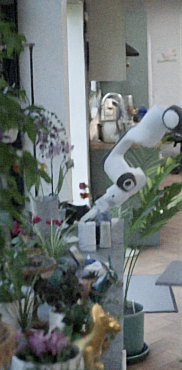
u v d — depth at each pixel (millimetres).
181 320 5250
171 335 4989
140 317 4575
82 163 6559
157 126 3315
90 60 6906
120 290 3068
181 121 3195
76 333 2296
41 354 2016
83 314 2251
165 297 5710
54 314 2483
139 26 10045
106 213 3974
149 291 5857
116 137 6747
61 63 4229
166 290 5863
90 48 6888
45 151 4317
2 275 2417
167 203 4478
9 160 2315
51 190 4354
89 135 7022
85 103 6532
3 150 2014
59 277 2890
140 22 10036
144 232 4423
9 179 2019
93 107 8673
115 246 3718
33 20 4194
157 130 3324
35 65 4237
